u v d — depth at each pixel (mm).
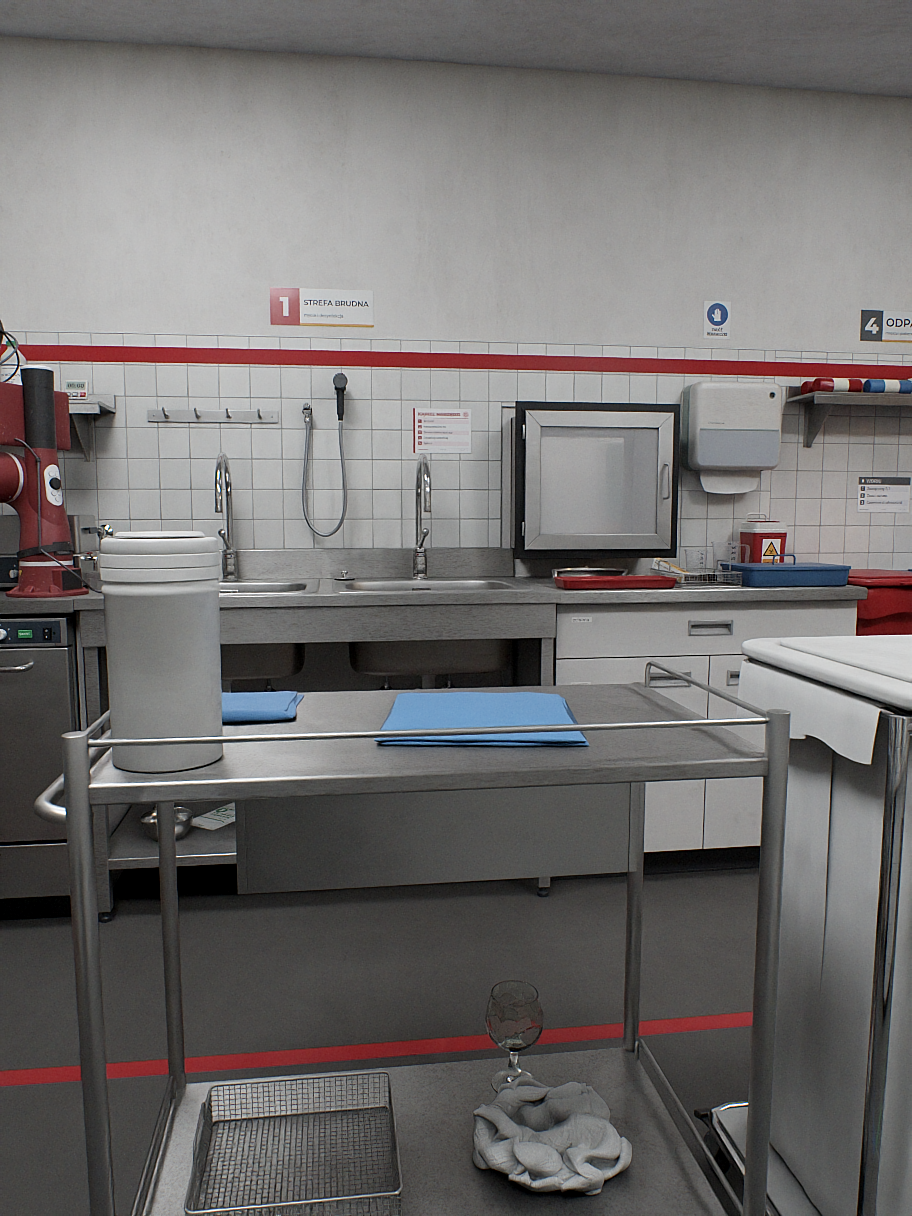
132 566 854
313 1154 1181
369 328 2908
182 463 2868
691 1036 1858
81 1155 1506
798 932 1274
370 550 2976
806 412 3133
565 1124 1169
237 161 2795
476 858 930
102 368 2802
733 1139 1388
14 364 2645
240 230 2819
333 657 3014
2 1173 1461
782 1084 1321
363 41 2716
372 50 2770
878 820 1072
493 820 928
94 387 2805
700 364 3064
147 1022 1912
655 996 2016
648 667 1319
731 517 3143
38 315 2766
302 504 2935
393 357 2920
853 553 3223
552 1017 1933
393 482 2967
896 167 3090
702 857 2727
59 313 2774
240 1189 1121
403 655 2491
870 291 3128
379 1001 1999
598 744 994
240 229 2819
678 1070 1743
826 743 1114
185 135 2765
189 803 2839
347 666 3024
